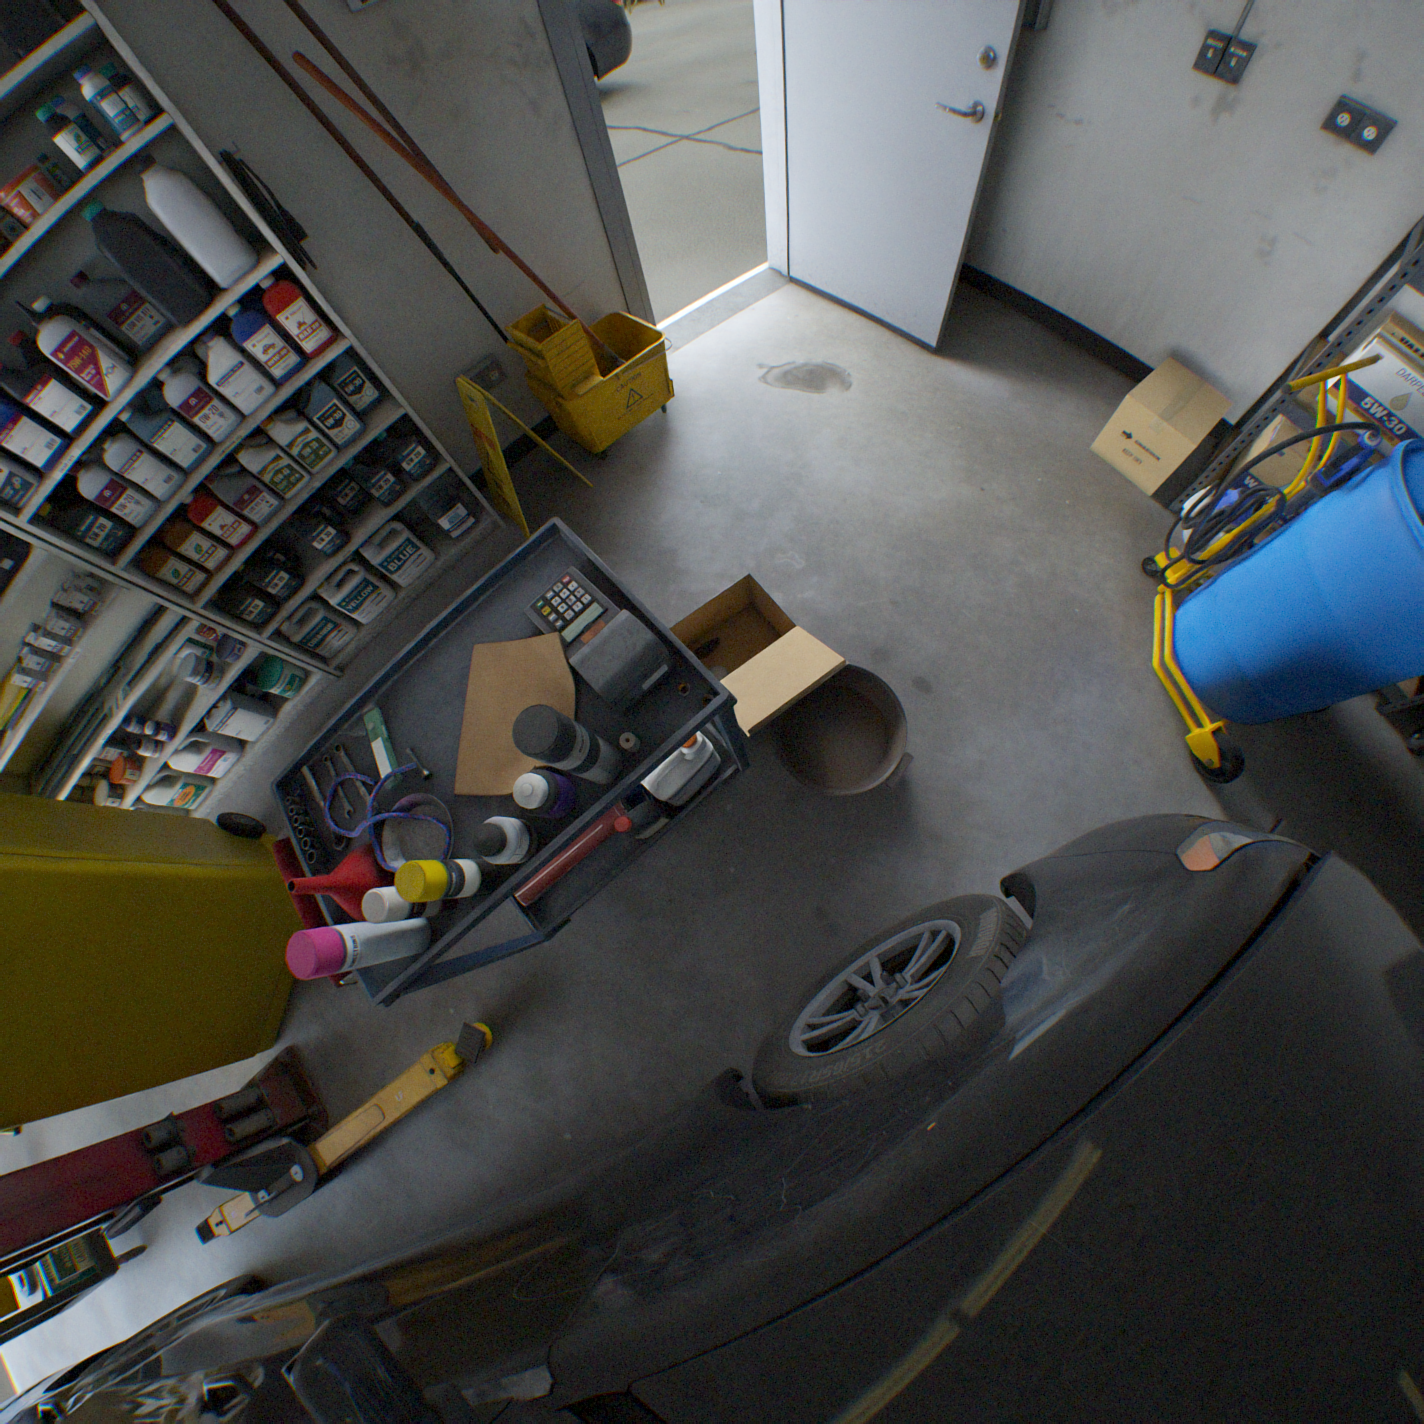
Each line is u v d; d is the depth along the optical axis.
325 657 1.816
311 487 1.271
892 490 1.748
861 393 1.910
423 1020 1.439
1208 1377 0.277
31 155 0.430
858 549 1.696
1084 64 0.984
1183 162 1.015
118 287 0.668
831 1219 0.466
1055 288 1.742
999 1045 0.550
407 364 1.433
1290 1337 0.267
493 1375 0.402
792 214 1.851
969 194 1.266
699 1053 1.312
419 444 1.452
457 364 1.554
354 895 0.695
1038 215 1.546
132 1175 0.776
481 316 1.474
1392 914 0.479
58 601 0.963
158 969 1.027
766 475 1.844
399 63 0.760
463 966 0.908
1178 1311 0.327
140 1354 0.616
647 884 1.477
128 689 1.232
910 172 1.342
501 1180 1.254
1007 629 1.536
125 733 1.493
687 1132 0.783
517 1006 1.418
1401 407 0.767
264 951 1.387
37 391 0.624
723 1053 1.303
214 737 1.643
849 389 1.925
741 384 2.013
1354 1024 0.415
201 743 1.609
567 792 0.723
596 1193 0.727
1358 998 0.429
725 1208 0.546
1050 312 1.845
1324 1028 0.424
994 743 1.442
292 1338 0.556
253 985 1.354
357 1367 0.319
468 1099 1.346
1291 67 0.597
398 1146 1.317
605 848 1.356
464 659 0.862
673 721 0.771
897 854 1.397
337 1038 1.453
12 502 0.700
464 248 1.258
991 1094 0.503
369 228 1.042
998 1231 0.416
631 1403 0.393
